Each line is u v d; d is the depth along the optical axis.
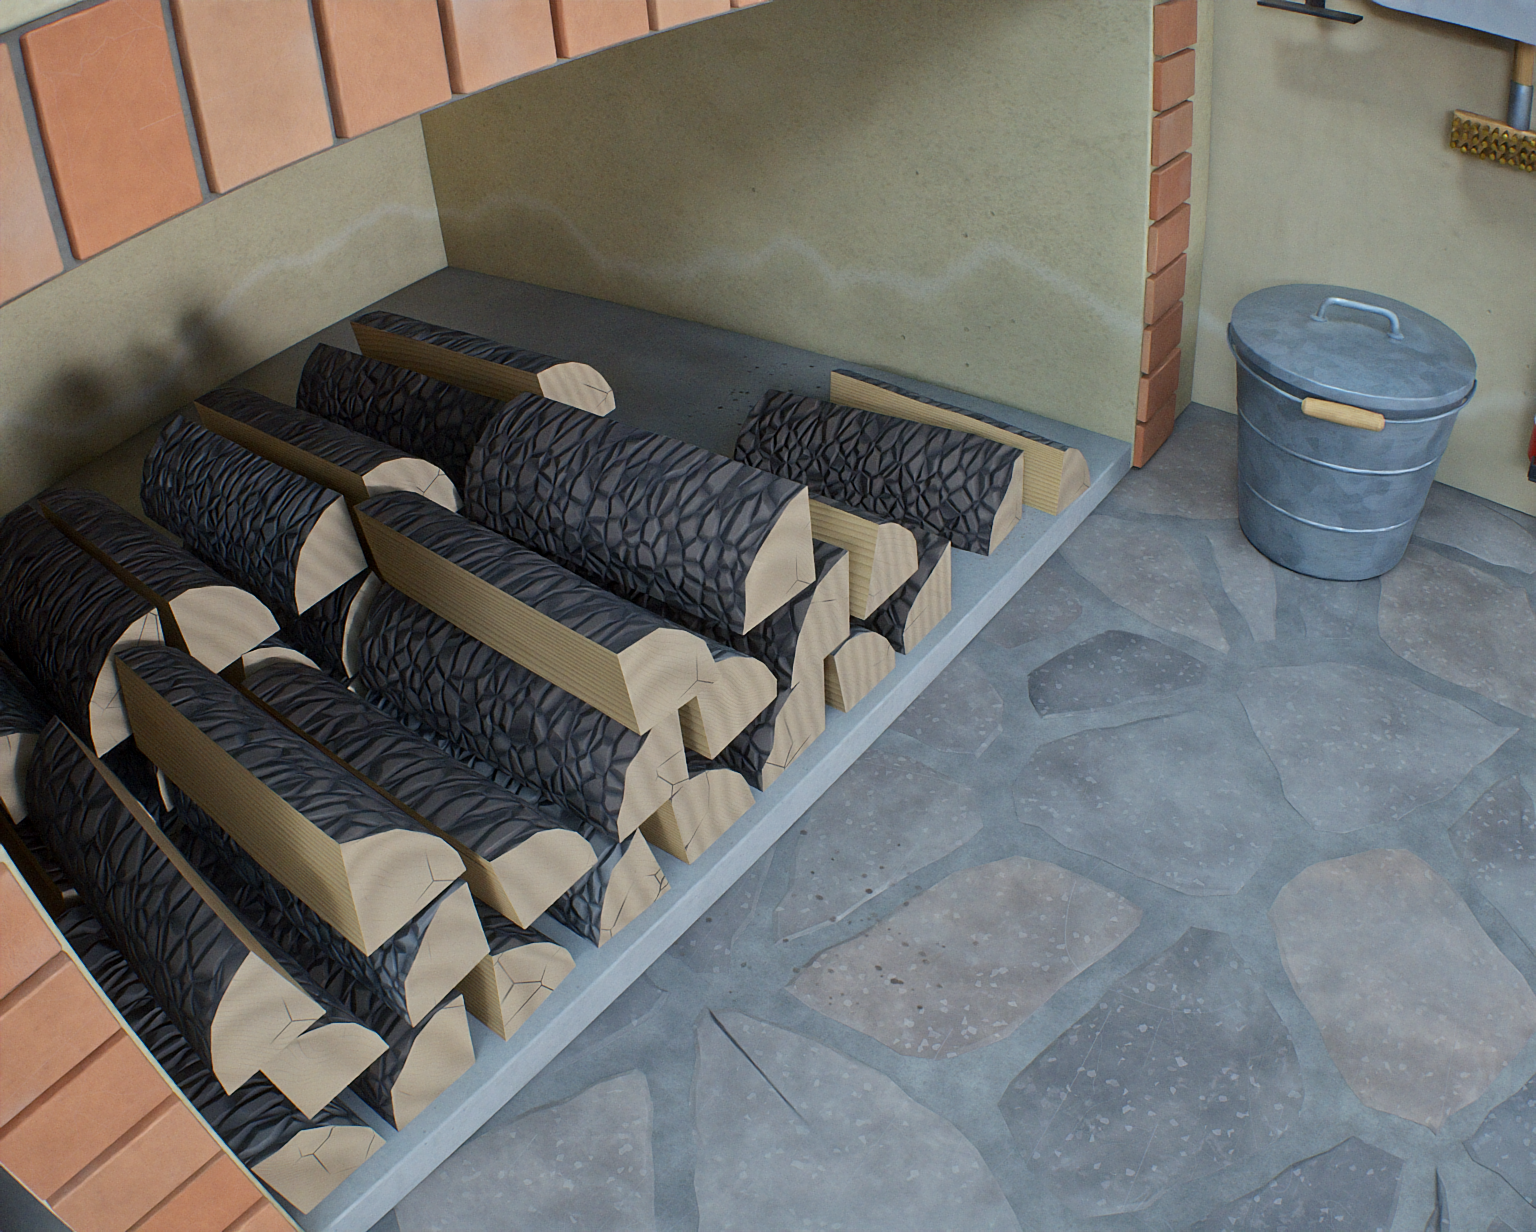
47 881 0.926
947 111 1.393
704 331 1.832
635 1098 0.882
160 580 0.950
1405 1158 0.757
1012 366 1.547
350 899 0.718
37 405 1.609
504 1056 0.872
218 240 1.775
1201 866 1.012
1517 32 0.983
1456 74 1.150
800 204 1.614
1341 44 1.226
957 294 1.539
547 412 1.102
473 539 0.962
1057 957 0.955
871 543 1.087
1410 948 0.909
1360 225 1.344
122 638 0.890
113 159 0.415
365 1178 0.786
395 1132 0.818
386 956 0.788
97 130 0.404
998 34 1.289
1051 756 1.137
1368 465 1.183
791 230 1.650
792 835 1.090
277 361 1.921
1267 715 1.150
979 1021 0.914
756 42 1.501
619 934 0.961
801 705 1.078
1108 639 1.263
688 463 1.011
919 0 1.324
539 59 0.573
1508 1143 0.743
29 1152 0.513
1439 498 1.425
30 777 0.809
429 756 0.917
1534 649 1.181
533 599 0.890
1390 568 1.307
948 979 0.950
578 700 0.946
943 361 1.614
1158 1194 0.774
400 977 0.779
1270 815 1.050
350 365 1.279
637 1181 0.823
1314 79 1.275
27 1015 0.498
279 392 1.821
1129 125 1.256
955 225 1.481
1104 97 1.255
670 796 0.958
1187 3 1.196
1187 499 1.458
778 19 1.459
